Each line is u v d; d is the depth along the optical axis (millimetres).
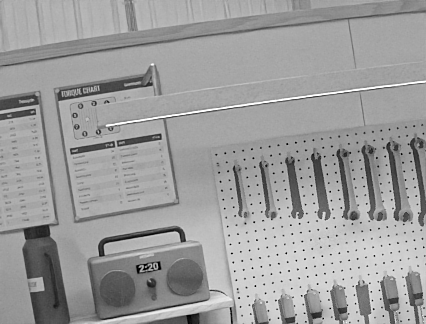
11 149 2593
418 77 2423
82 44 2617
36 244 2473
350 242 2817
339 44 2796
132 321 2467
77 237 2656
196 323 2618
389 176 2833
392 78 2409
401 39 2839
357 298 2830
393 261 2850
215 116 2726
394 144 2799
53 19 5685
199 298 2556
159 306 2527
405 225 2853
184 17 5875
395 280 2811
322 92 2369
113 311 2493
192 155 2717
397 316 2810
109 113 2254
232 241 2737
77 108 2629
